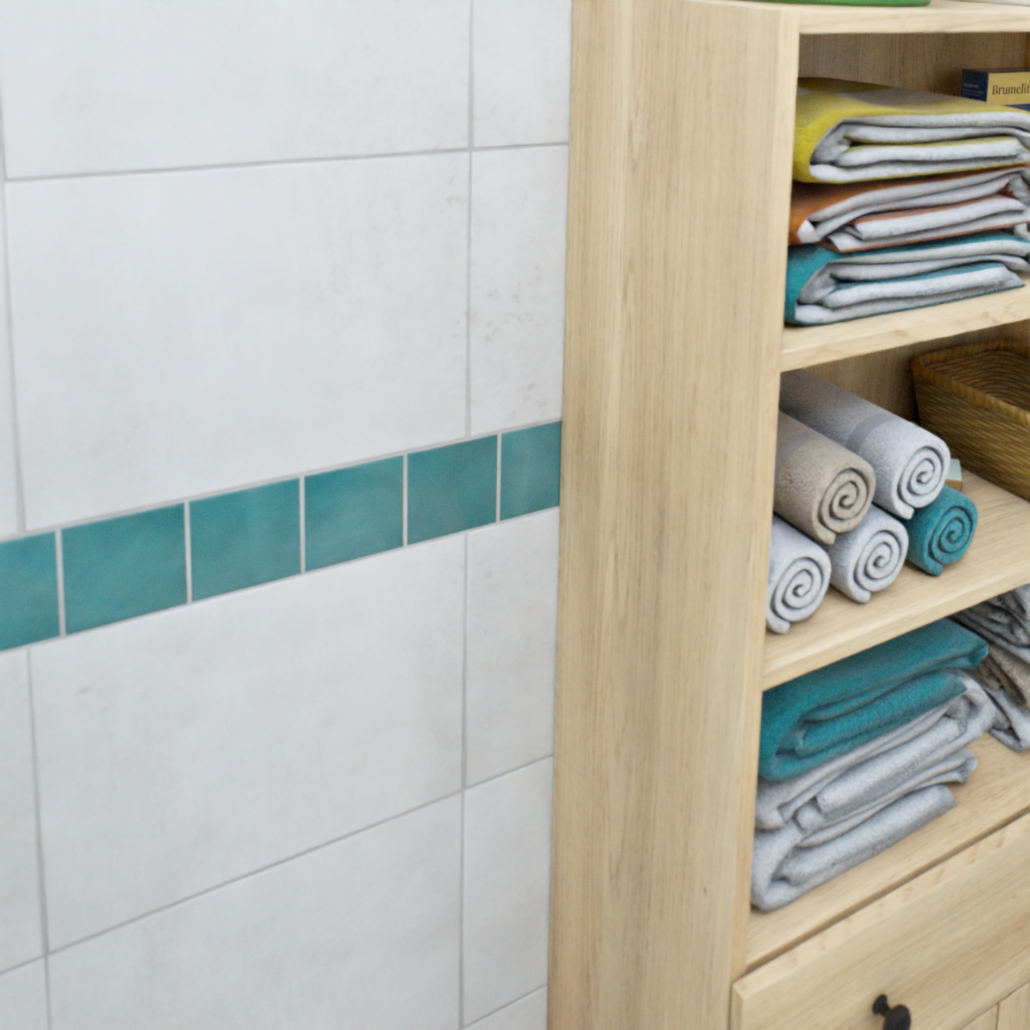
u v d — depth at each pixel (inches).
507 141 44.93
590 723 47.54
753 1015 39.55
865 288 40.78
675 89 39.46
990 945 46.97
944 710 47.65
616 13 42.55
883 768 45.35
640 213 41.89
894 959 43.51
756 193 35.89
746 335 36.75
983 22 39.51
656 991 44.08
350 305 42.42
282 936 44.95
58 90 35.99
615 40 42.72
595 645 46.77
